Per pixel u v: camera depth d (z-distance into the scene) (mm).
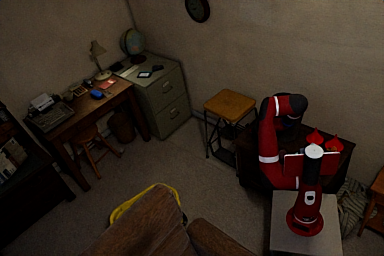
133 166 3117
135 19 3196
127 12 3149
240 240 2363
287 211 1891
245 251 1686
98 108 2695
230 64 2648
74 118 2626
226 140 3172
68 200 2893
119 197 2857
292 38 2087
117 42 3191
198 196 2722
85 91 2894
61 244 2593
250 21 2235
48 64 2750
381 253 2129
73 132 2642
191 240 1848
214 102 2602
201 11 2464
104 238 1399
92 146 3427
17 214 2557
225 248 1709
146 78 2949
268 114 1560
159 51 3255
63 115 2609
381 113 1982
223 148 3028
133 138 3401
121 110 3437
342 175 2327
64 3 2659
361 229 2165
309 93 2270
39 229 2741
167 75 3003
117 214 2249
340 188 2292
